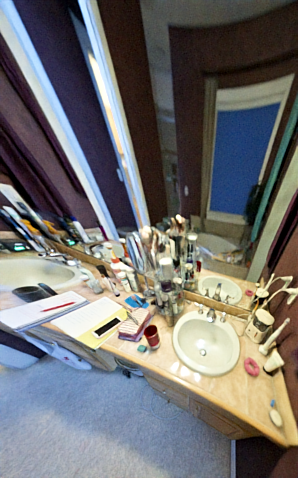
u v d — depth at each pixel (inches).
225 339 32.31
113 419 44.69
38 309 30.70
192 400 32.39
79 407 46.91
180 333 31.66
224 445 42.24
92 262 46.34
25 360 54.40
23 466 40.36
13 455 41.71
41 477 38.93
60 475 38.72
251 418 20.38
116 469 38.44
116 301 35.95
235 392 22.62
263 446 25.02
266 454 23.84
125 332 26.59
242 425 24.82
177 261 26.45
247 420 20.18
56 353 43.26
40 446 42.12
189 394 27.04
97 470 38.56
